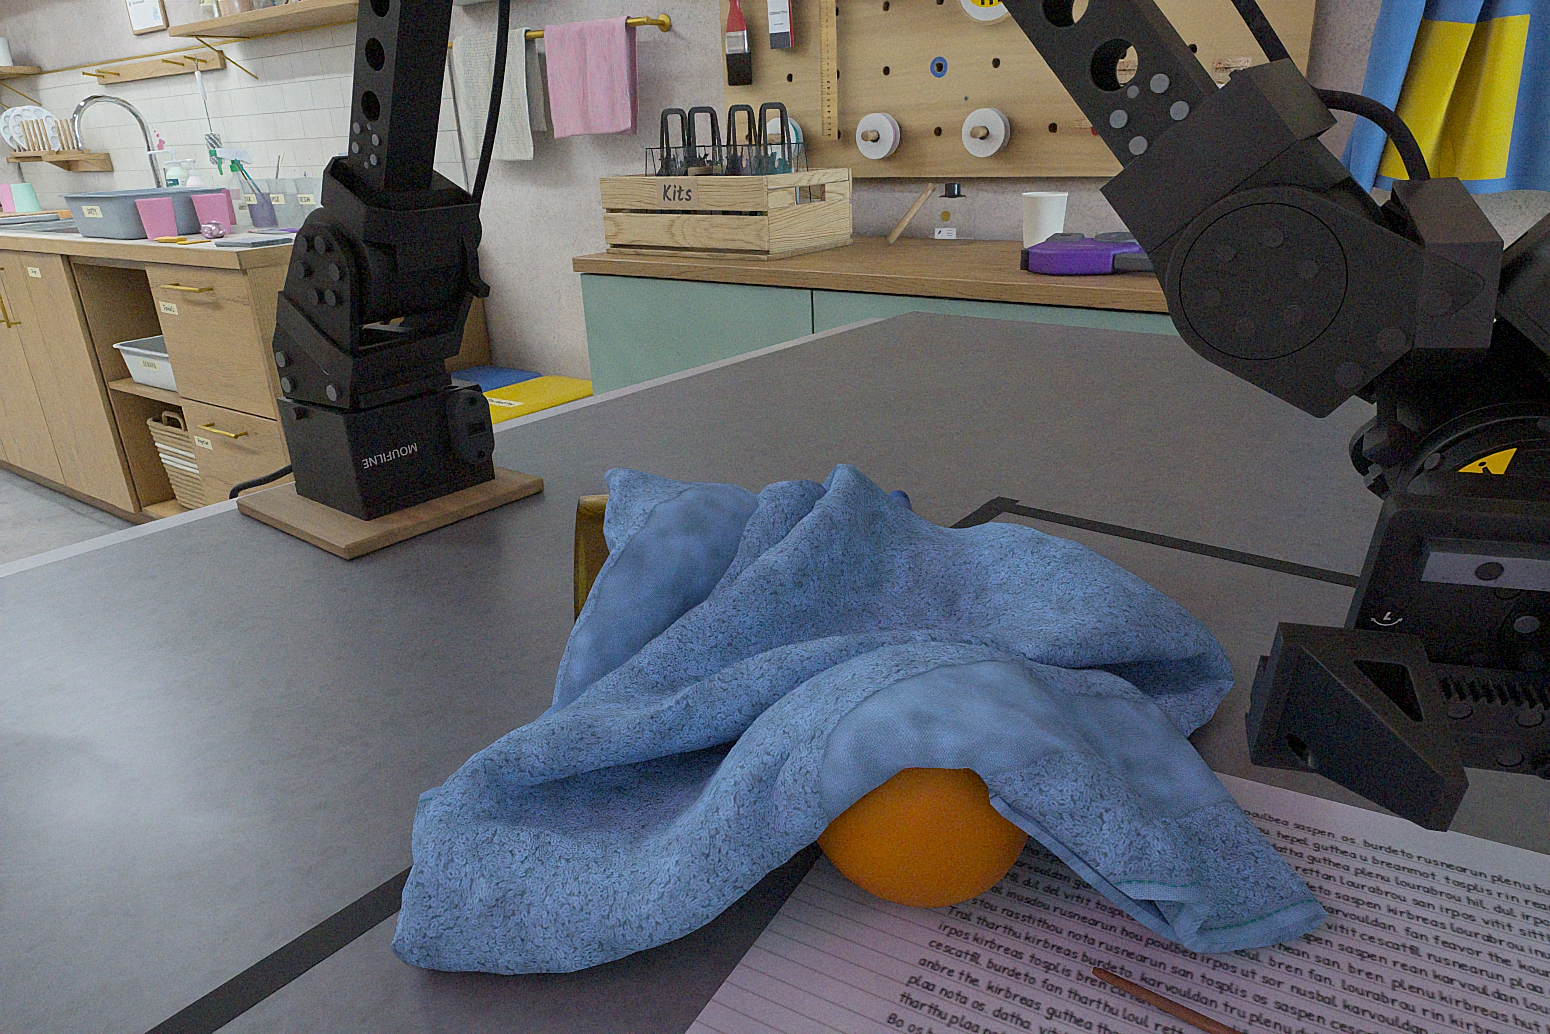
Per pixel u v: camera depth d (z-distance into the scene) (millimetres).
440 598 523
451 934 276
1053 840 267
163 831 351
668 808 317
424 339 610
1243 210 302
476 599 520
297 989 282
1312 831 329
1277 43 338
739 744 304
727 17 1890
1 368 3214
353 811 358
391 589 536
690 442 771
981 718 263
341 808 360
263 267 2144
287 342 603
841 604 402
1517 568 237
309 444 623
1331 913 295
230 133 3070
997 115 1609
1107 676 354
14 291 2935
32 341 2977
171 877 328
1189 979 274
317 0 2327
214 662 466
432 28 514
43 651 482
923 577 422
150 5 3099
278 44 2784
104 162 3572
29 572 575
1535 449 271
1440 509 241
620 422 832
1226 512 597
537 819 306
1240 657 437
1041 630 371
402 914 293
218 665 463
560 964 272
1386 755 224
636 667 360
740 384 942
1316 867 313
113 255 2434
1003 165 1673
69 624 509
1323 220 292
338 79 2678
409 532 600
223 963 292
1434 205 308
